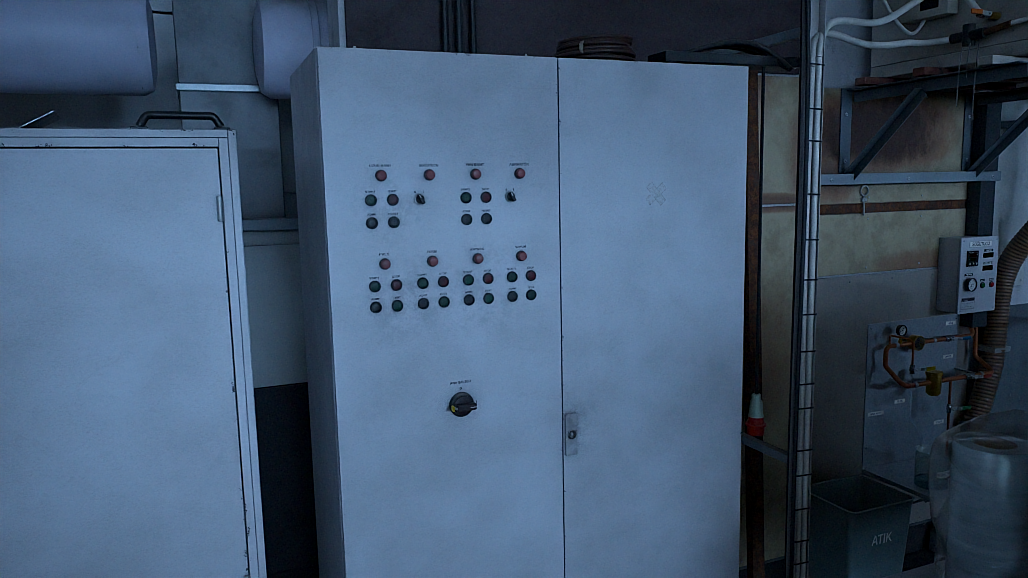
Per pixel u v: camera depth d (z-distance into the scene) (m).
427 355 2.037
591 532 2.300
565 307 2.177
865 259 3.476
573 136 2.124
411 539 2.081
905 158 3.498
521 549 2.215
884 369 3.597
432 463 2.078
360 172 1.913
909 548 3.829
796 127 3.240
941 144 3.574
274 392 3.171
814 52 2.374
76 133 1.428
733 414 2.453
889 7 2.904
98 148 1.446
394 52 1.910
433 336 2.037
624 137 2.186
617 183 2.194
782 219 3.269
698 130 2.278
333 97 1.867
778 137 3.210
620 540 2.343
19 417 1.448
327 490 2.220
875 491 3.472
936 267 3.670
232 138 1.532
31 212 1.416
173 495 1.569
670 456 2.378
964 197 3.672
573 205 2.149
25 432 1.454
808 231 2.445
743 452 3.337
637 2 2.886
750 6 3.081
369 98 1.900
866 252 3.474
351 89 1.881
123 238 1.479
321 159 1.897
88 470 1.503
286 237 3.146
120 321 1.494
